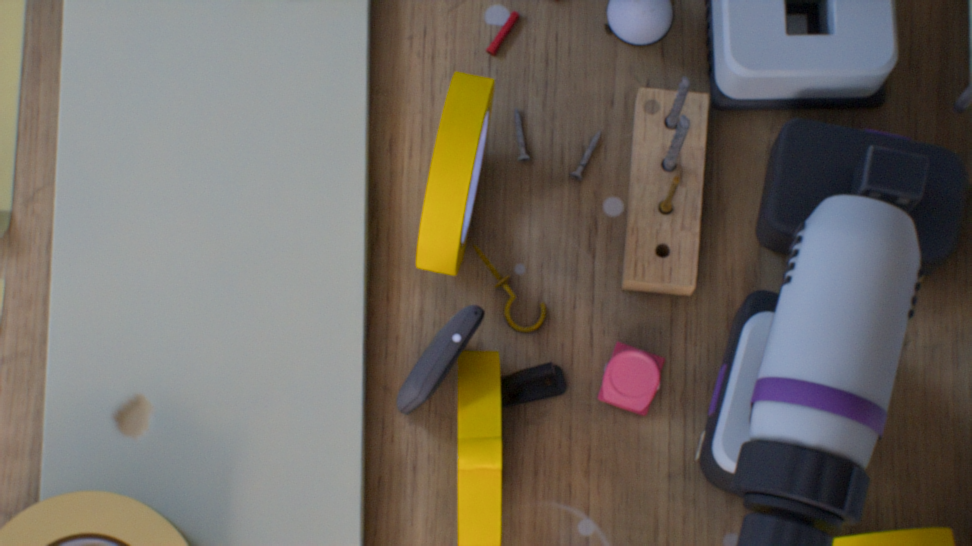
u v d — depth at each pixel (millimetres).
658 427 1190
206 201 1198
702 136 1202
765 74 1171
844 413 960
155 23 1221
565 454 1186
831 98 1216
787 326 983
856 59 1172
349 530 1156
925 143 1181
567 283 1208
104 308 1182
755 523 966
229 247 1192
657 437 1189
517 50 1240
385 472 1182
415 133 1227
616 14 1215
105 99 1210
